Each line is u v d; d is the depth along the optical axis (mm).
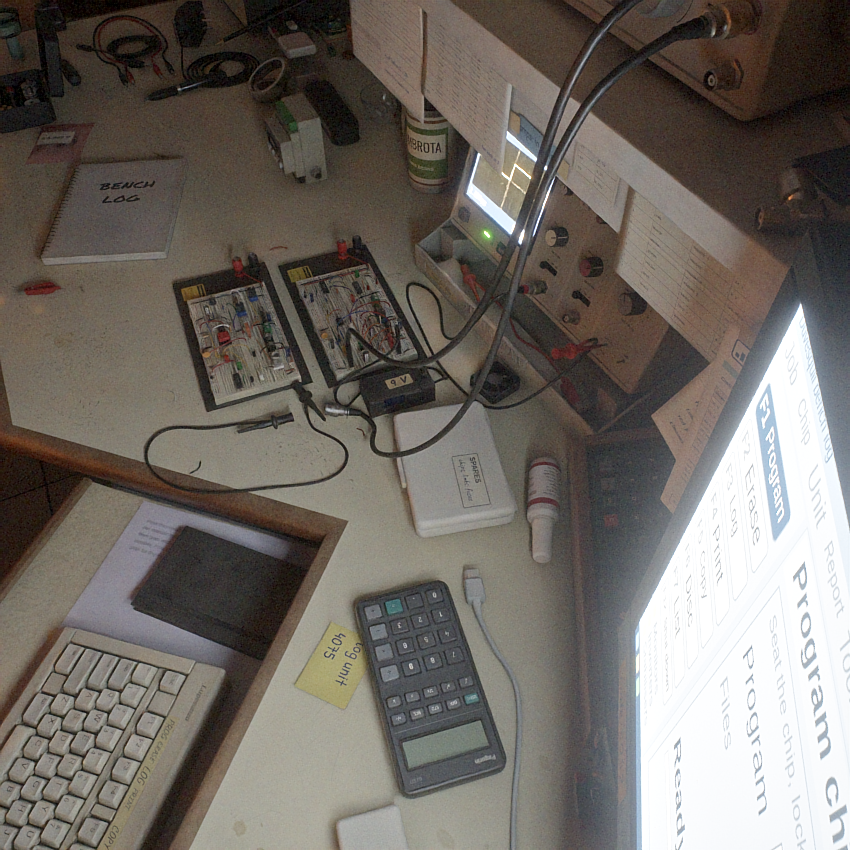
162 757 646
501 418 805
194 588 774
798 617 232
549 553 679
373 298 894
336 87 1262
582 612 619
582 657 609
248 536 825
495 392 814
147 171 1093
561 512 729
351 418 809
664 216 404
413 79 626
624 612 612
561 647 644
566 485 749
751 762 252
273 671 636
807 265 258
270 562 792
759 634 261
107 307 928
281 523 739
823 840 198
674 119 383
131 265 979
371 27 668
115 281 959
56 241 993
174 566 791
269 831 560
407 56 622
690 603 347
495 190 856
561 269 792
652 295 436
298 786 579
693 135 373
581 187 465
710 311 397
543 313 900
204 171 1112
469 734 587
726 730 279
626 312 707
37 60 1345
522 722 606
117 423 811
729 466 319
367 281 929
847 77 372
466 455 744
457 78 555
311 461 774
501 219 856
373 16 656
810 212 313
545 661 637
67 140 1148
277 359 833
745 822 250
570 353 731
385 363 844
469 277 892
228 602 764
